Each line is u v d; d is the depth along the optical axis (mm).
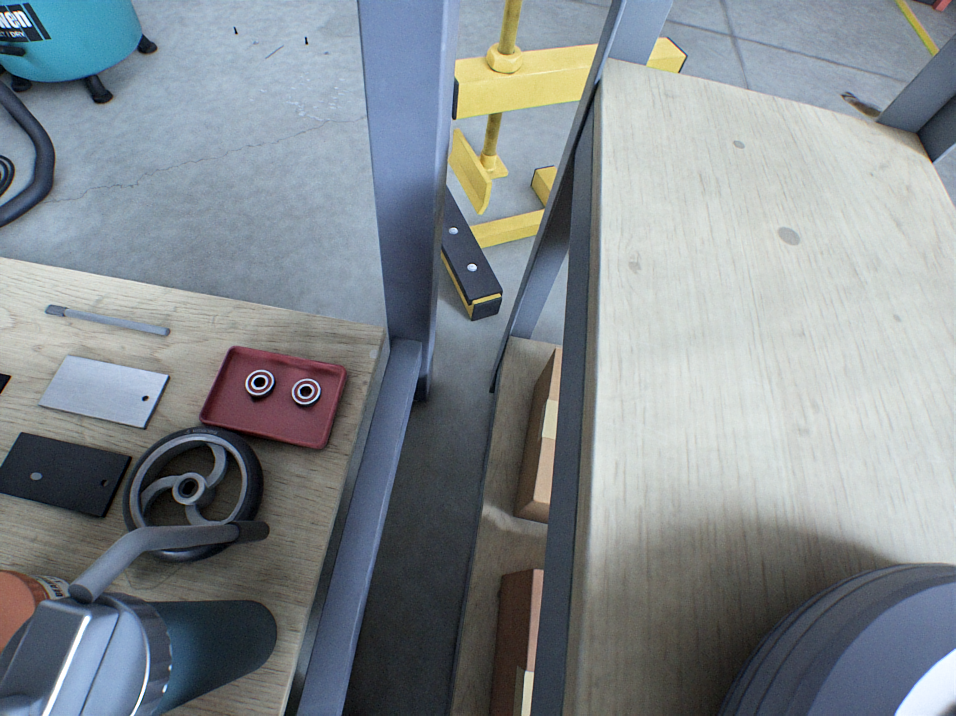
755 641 155
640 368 201
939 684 111
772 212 259
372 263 855
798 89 1315
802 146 293
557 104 1139
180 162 930
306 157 968
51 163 864
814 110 317
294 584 404
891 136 314
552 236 487
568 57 609
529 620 364
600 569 162
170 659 206
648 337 209
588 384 204
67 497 410
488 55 572
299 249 854
